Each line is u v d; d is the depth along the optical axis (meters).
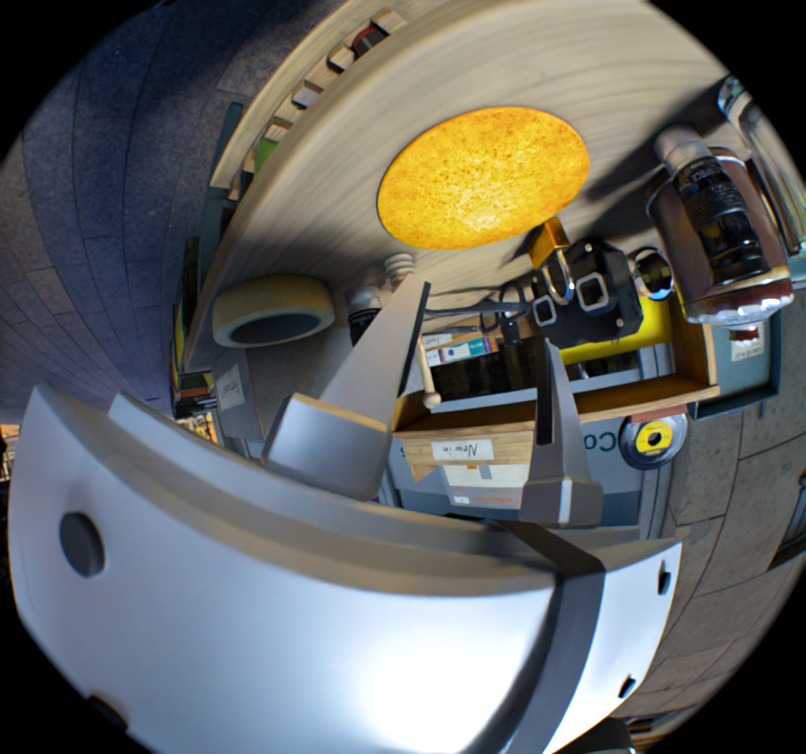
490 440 0.516
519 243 0.175
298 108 0.222
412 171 0.082
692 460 0.487
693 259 0.066
